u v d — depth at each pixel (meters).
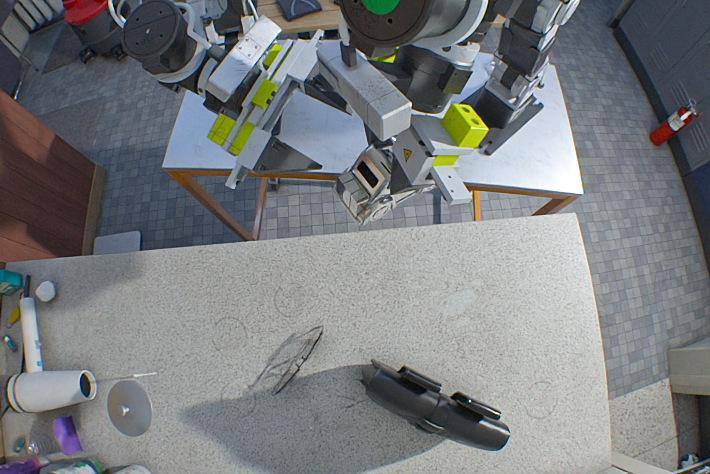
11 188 0.984
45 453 0.482
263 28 0.292
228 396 0.548
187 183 0.742
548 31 0.356
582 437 0.515
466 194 0.256
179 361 0.564
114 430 0.519
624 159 1.653
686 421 1.216
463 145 0.254
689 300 1.408
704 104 1.345
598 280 1.456
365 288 0.605
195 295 0.600
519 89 0.543
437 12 0.146
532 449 0.514
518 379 0.553
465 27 0.178
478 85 0.718
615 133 1.704
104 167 1.650
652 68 1.689
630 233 1.524
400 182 0.307
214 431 0.529
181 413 0.536
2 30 1.740
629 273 1.462
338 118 0.690
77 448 0.487
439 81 0.242
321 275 0.612
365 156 0.349
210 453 0.516
